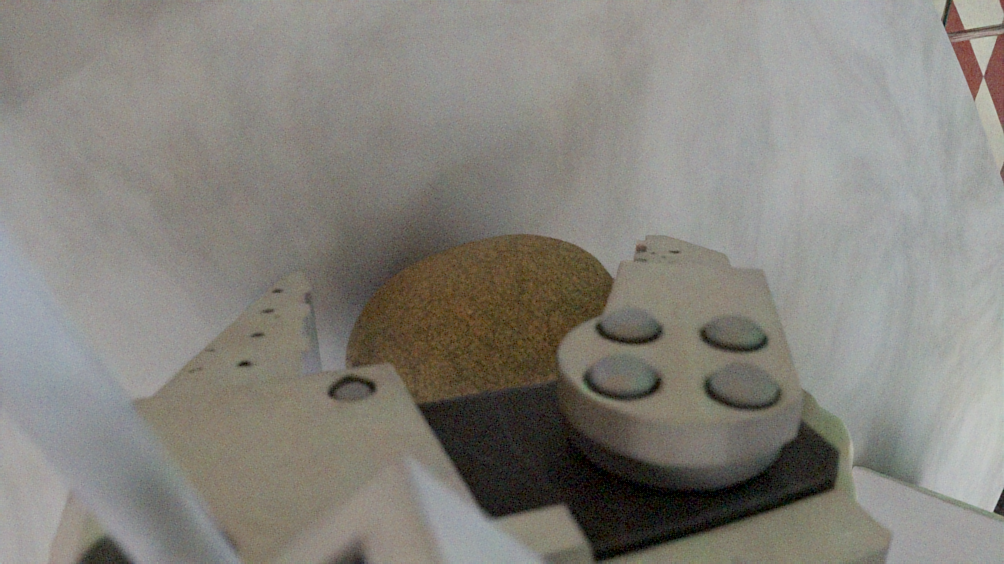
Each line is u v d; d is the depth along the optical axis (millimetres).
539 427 65
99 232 110
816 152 203
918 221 242
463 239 147
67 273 108
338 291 134
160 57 111
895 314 241
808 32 195
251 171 123
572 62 154
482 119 145
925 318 255
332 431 57
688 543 51
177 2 111
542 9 148
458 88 141
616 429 54
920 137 236
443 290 108
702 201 180
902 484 222
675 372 59
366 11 129
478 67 142
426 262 121
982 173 270
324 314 134
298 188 128
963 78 252
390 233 138
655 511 53
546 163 154
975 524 195
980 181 269
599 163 161
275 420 59
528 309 106
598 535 51
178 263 118
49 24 100
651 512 53
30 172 103
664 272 80
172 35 112
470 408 68
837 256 215
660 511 53
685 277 79
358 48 129
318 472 52
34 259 105
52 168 105
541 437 63
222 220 121
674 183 174
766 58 186
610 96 160
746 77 183
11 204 102
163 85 112
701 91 175
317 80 126
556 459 60
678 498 54
